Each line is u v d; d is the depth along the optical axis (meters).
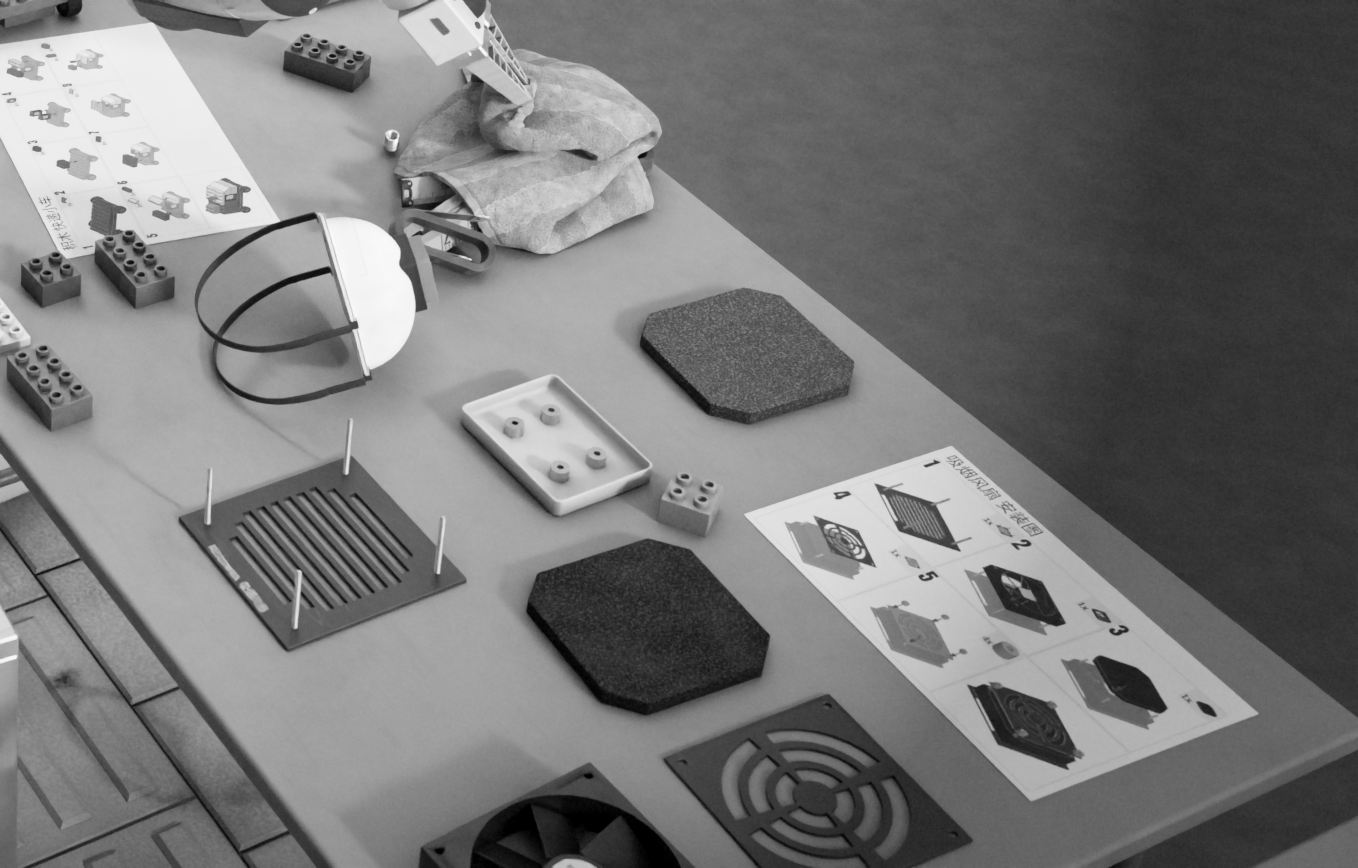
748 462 1.765
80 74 2.136
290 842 2.436
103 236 1.949
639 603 1.634
